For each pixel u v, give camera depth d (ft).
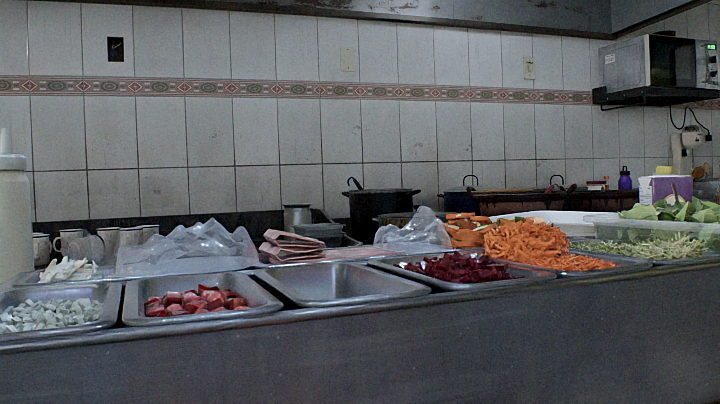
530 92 10.126
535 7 10.098
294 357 1.138
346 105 8.904
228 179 8.292
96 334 1.010
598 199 8.037
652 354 1.486
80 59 7.543
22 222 2.073
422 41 9.342
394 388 1.218
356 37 8.934
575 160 10.522
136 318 1.085
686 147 11.027
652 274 1.470
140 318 1.085
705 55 9.904
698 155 11.695
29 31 7.309
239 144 8.334
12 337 0.972
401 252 2.005
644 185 3.360
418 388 1.239
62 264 1.697
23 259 2.073
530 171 10.166
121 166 7.768
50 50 7.408
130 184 7.817
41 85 7.383
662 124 11.299
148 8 7.833
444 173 9.548
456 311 1.267
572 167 10.501
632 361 1.461
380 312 1.202
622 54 9.946
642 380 1.476
